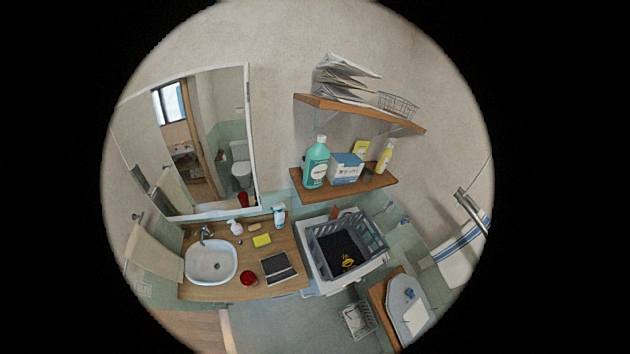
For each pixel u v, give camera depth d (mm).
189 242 704
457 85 205
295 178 637
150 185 339
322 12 222
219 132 342
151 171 310
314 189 589
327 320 942
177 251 596
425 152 509
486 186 181
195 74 206
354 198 1165
